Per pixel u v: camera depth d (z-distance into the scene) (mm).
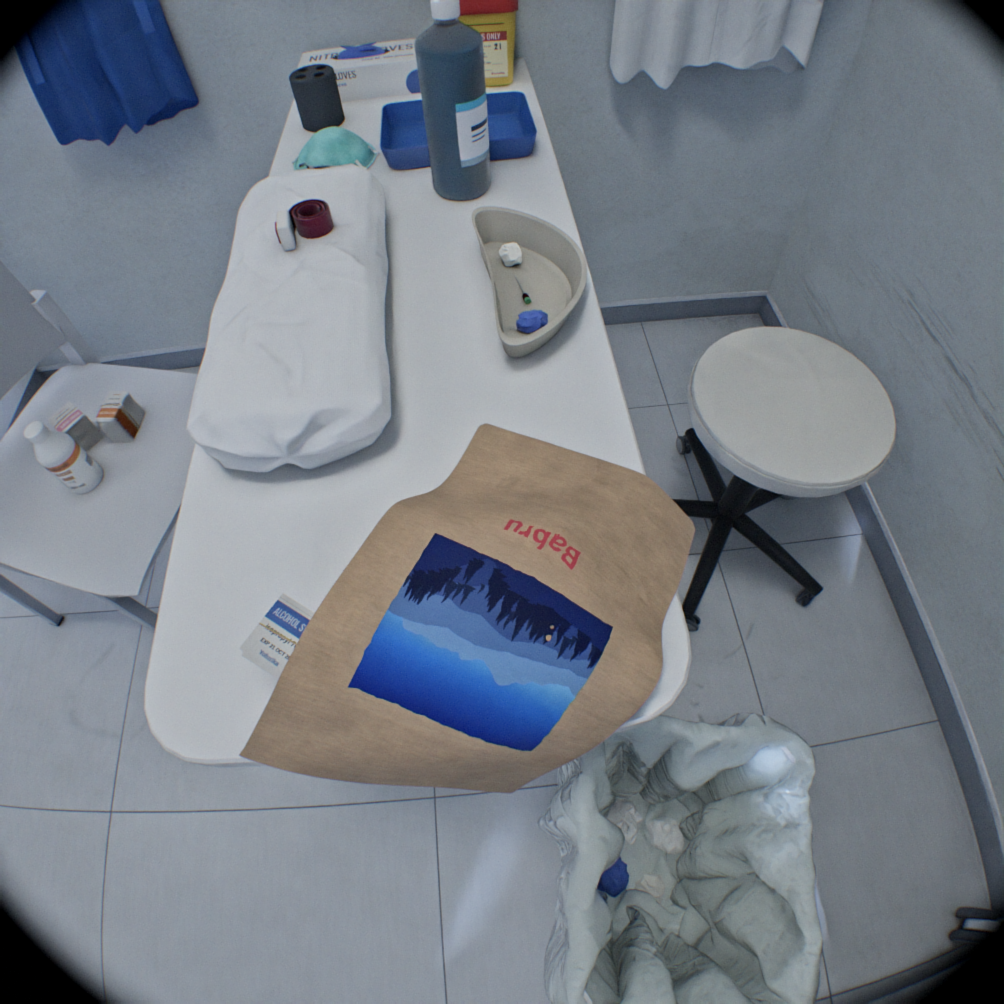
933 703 1118
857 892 947
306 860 1013
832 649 1198
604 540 471
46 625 1269
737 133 1269
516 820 1048
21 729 1136
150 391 1058
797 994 537
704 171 1348
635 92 1176
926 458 1112
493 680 414
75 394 1059
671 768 746
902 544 1211
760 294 1696
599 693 412
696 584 1175
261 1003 879
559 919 792
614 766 814
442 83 667
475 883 991
